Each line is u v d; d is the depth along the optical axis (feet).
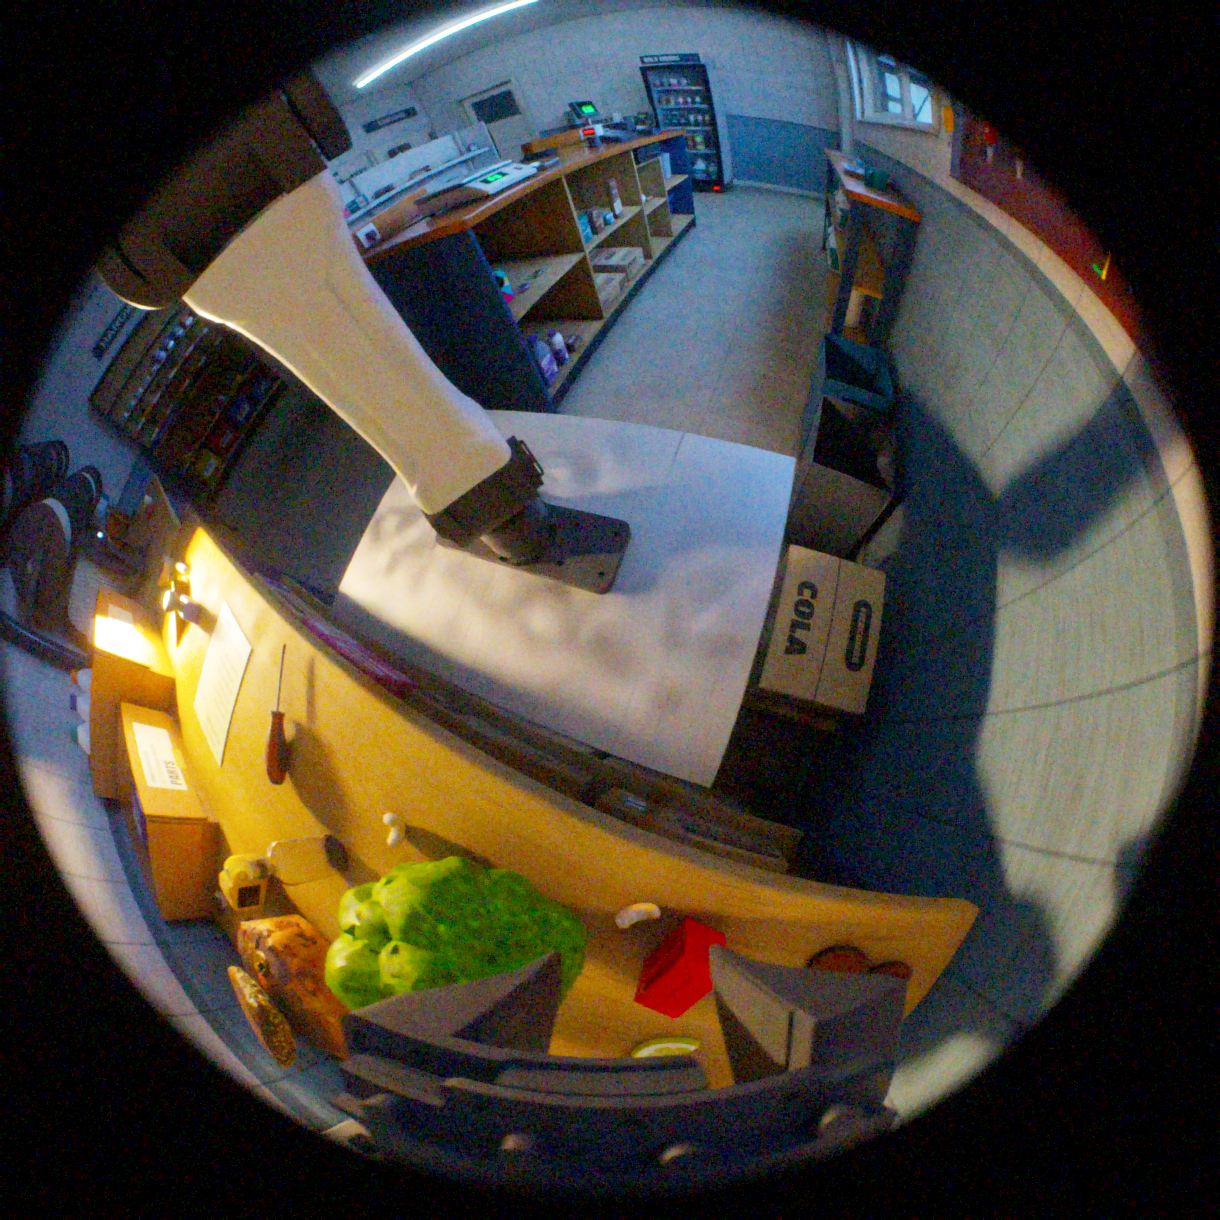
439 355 4.209
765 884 0.600
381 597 1.300
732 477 1.158
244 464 7.559
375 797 0.817
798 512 3.202
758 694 2.293
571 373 4.938
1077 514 0.543
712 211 6.974
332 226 0.203
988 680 0.981
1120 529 0.316
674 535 1.136
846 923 0.509
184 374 5.231
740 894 0.599
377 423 0.488
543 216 3.323
